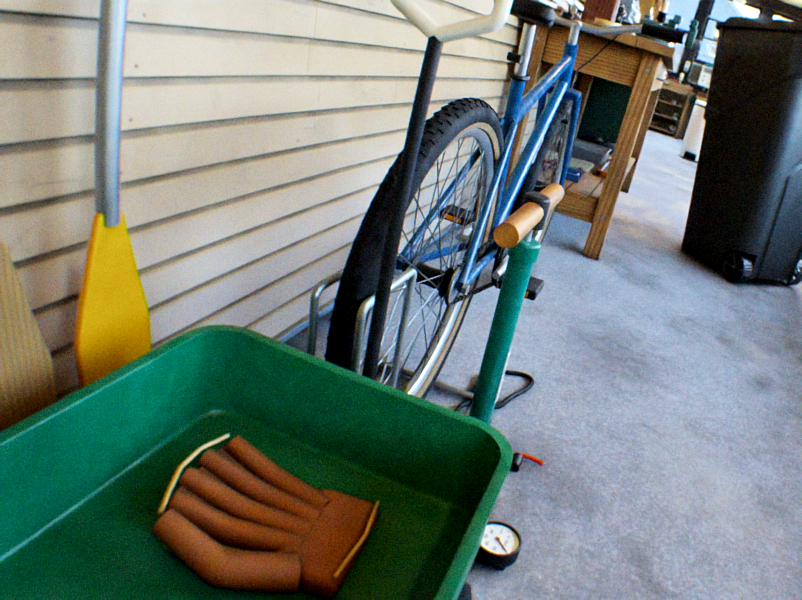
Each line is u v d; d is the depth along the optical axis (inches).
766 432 59.90
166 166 30.10
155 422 23.21
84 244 25.94
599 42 89.90
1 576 15.77
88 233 25.76
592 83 159.60
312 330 29.07
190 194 32.87
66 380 26.31
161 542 19.43
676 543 40.83
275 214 42.78
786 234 108.62
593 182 108.84
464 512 26.84
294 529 21.34
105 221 23.37
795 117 99.07
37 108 21.30
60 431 17.88
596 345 68.28
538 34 90.26
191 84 30.38
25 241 22.30
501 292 30.14
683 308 88.23
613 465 47.86
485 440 25.79
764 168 102.07
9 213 21.36
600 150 137.80
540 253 92.84
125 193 27.80
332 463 27.04
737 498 47.88
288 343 49.61
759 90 102.65
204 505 20.21
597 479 45.54
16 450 16.15
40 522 17.62
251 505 21.42
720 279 108.21
